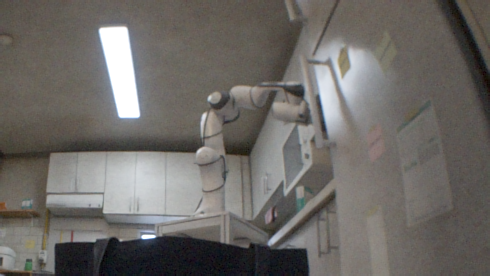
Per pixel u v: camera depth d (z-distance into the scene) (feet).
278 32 7.005
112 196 12.812
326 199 4.173
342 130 2.896
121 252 1.870
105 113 11.499
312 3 3.061
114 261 1.890
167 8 6.866
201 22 7.162
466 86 1.219
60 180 13.174
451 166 1.470
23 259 14.051
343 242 3.010
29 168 14.599
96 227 13.818
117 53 8.292
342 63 2.682
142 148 13.753
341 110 2.864
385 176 2.231
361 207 2.645
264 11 6.464
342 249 3.032
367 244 2.556
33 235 14.129
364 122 2.464
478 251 1.290
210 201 5.865
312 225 4.833
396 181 2.085
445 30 1.260
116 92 9.979
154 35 7.789
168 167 12.682
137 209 12.500
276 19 6.617
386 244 2.259
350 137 2.750
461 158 1.373
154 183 12.669
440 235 1.621
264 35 7.206
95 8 7.028
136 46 8.244
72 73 9.486
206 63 8.596
